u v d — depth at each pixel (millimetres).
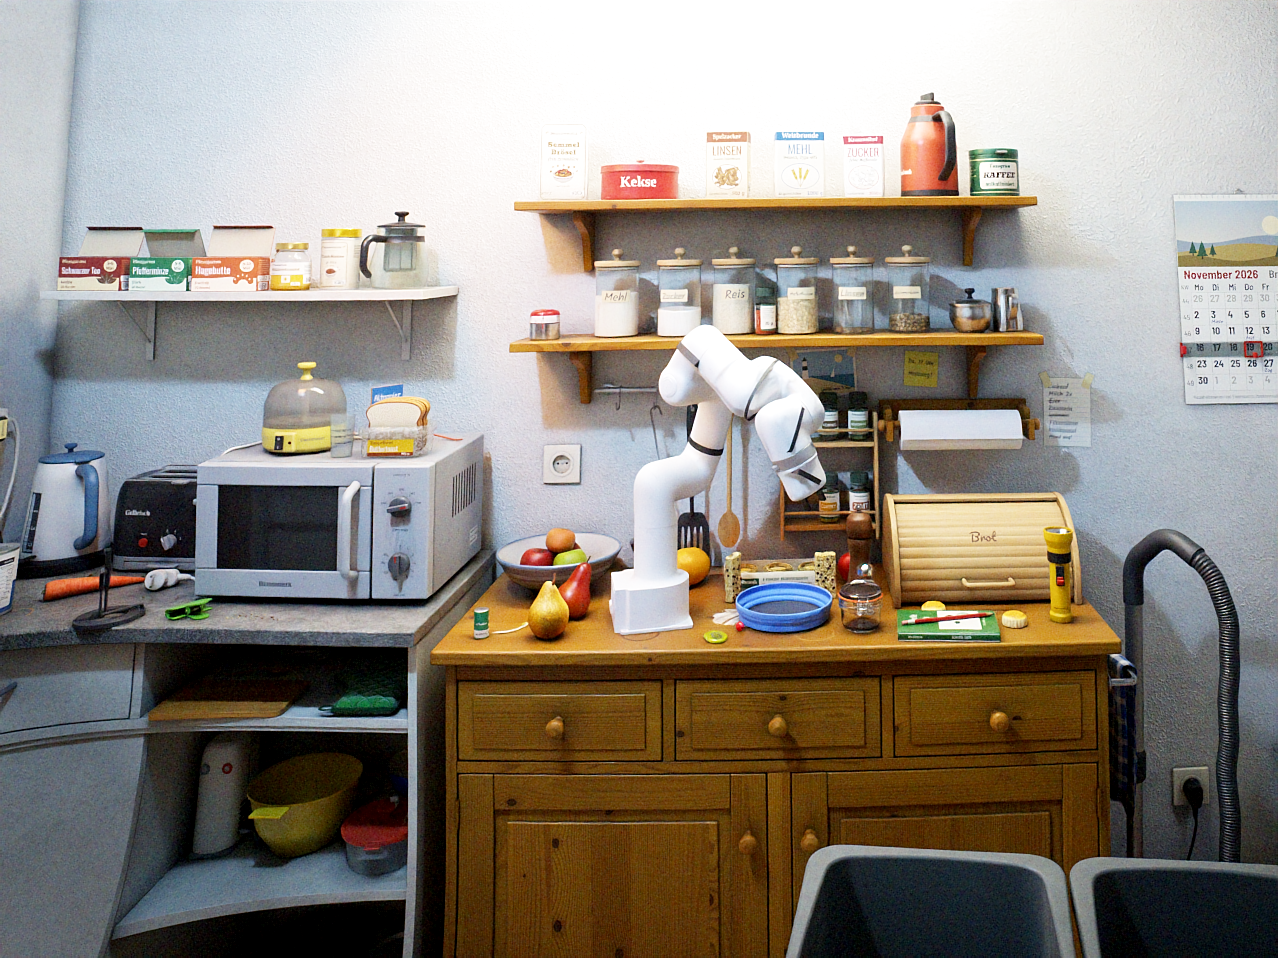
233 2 2356
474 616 1810
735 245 2316
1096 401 2294
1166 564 2255
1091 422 2288
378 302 2281
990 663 1789
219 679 1883
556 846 1732
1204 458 2285
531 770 1746
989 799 1760
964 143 2359
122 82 2326
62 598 1861
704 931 1721
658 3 2382
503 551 2093
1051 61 2389
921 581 1964
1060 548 1875
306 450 1961
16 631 1714
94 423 2230
